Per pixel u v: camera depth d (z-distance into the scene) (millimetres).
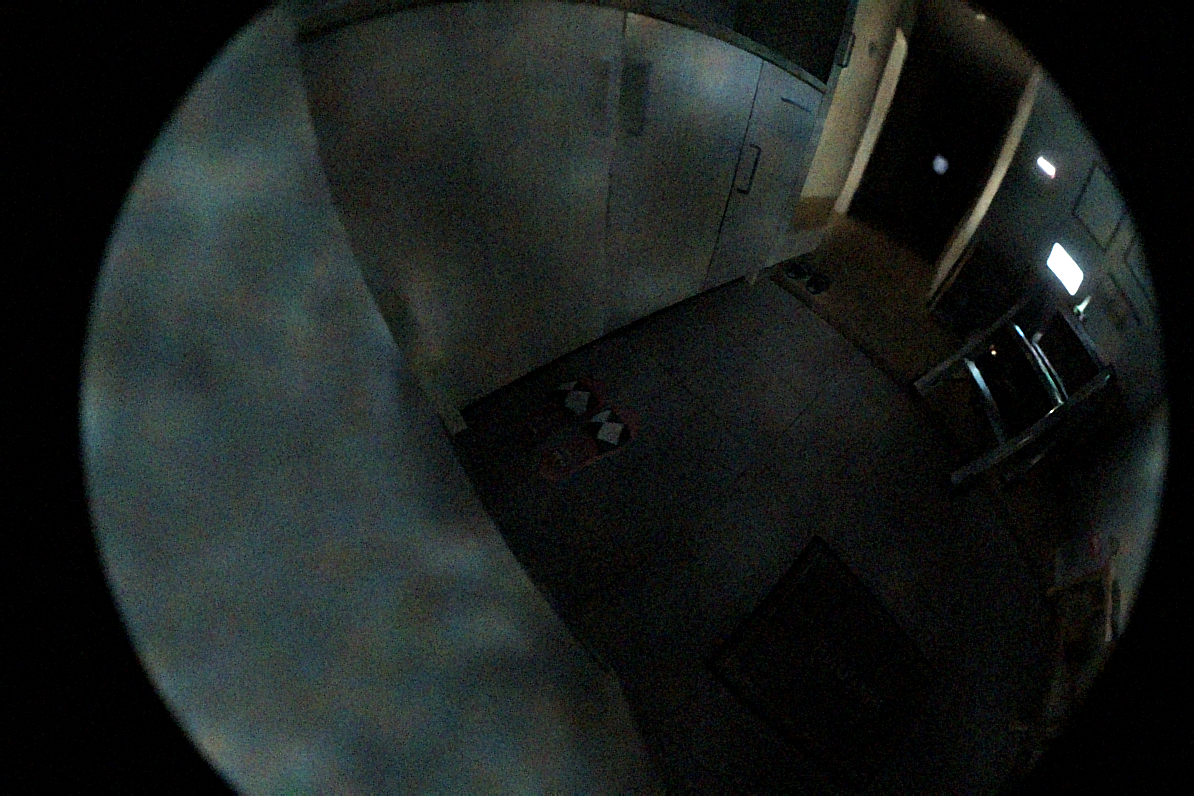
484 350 622
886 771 281
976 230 967
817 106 583
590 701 216
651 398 873
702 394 896
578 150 420
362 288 339
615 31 257
